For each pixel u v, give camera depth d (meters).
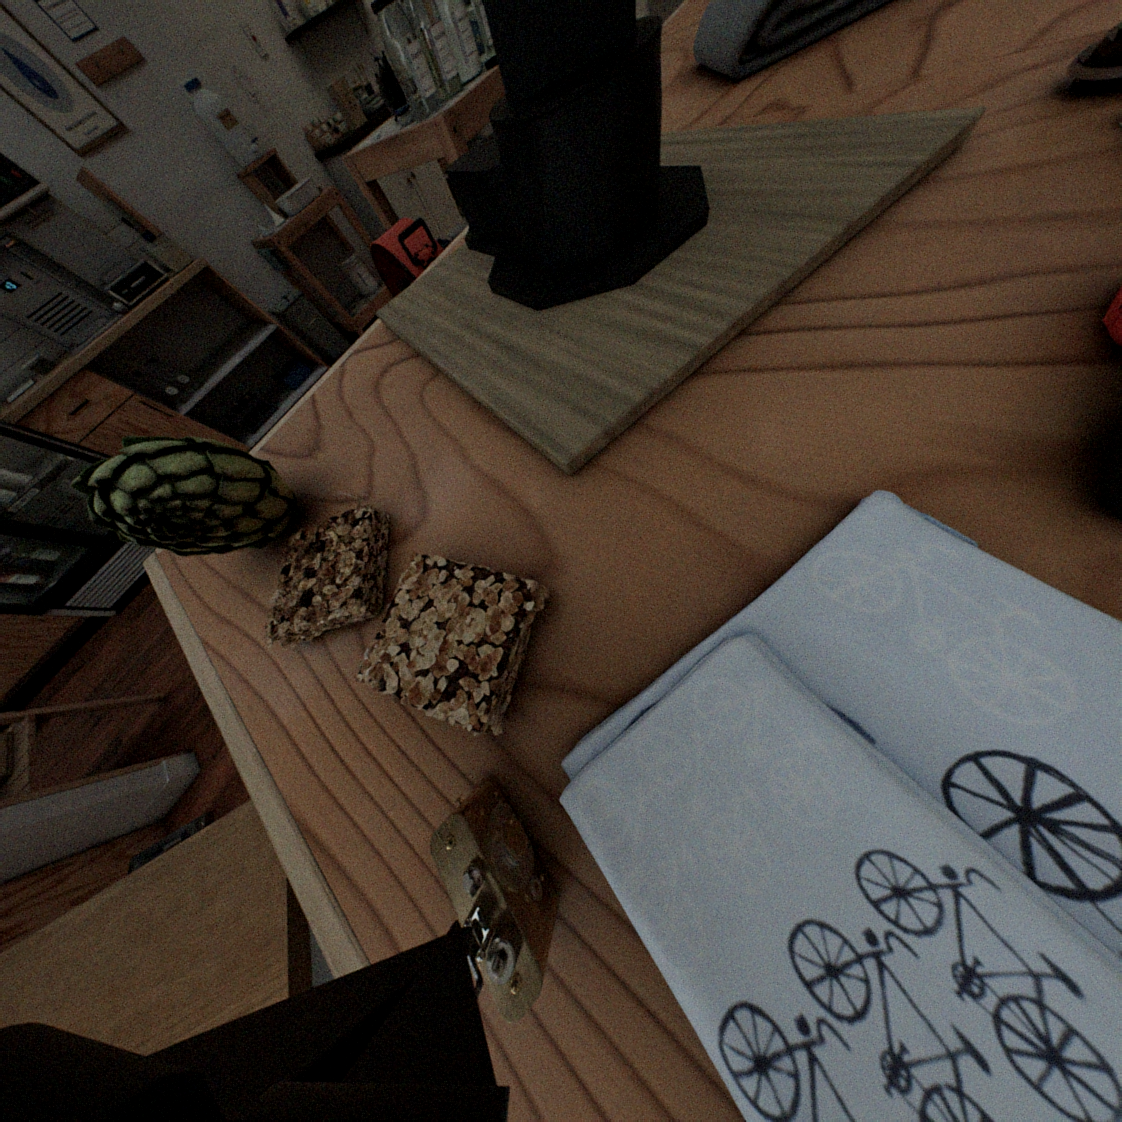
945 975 0.066
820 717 0.086
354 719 0.148
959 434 0.120
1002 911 0.066
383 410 0.261
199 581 0.236
